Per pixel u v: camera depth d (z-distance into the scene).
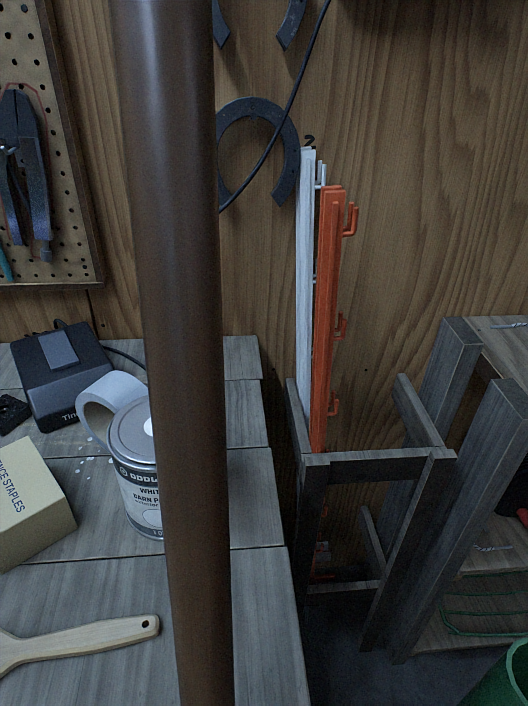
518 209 0.716
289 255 0.730
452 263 0.765
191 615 0.219
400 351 0.874
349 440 1.021
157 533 0.473
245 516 0.508
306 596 1.002
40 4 0.491
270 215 0.687
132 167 0.149
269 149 0.560
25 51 0.518
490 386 0.687
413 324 0.837
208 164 0.152
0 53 0.517
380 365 0.891
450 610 1.172
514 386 0.671
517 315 0.838
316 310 0.580
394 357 0.882
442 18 0.554
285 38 0.517
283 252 0.726
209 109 0.148
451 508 0.819
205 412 0.181
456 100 0.612
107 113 0.585
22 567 0.455
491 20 0.560
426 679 1.142
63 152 0.585
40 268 0.679
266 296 0.773
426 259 0.756
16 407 0.615
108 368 0.634
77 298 0.743
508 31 0.569
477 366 0.786
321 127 0.618
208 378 0.177
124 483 0.439
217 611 0.223
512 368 0.707
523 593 1.224
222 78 0.572
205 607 0.218
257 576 0.453
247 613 0.424
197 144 0.147
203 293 0.164
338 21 0.547
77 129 0.593
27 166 0.571
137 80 0.137
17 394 0.662
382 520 1.188
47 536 0.464
